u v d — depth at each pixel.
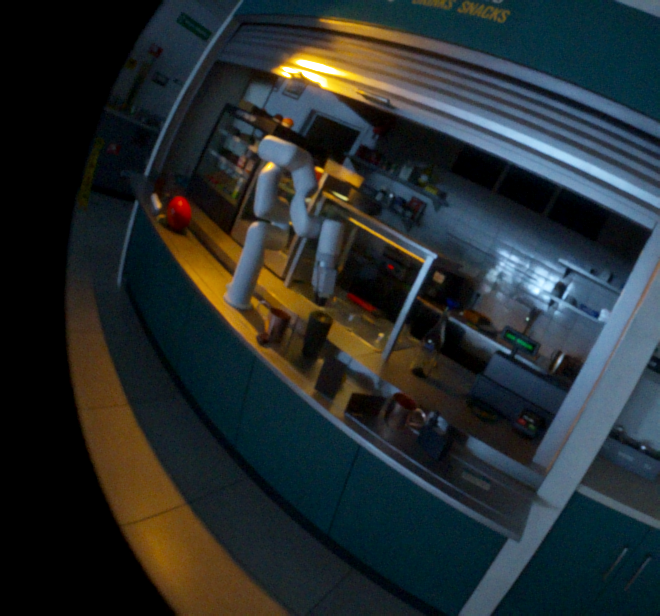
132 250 1.401
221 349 1.253
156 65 1.925
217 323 1.261
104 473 0.401
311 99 3.728
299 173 1.030
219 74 1.589
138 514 0.514
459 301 3.418
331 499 1.174
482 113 1.243
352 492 1.166
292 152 0.978
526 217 3.400
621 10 1.103
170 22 1.624
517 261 3.384
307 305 1.345
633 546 1.114
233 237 1.445
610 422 1.064
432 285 2.974
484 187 3.445
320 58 1.339
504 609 1.142
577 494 1.141
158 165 1.443
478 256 3.419
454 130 1.230
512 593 1.143
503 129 1.235
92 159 0.997
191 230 1.305
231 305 1.021
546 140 1.216
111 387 0.829
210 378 1.257
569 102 1.249
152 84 2.064
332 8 1.232
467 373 1.722
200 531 0.789
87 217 1.193
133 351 1.182
